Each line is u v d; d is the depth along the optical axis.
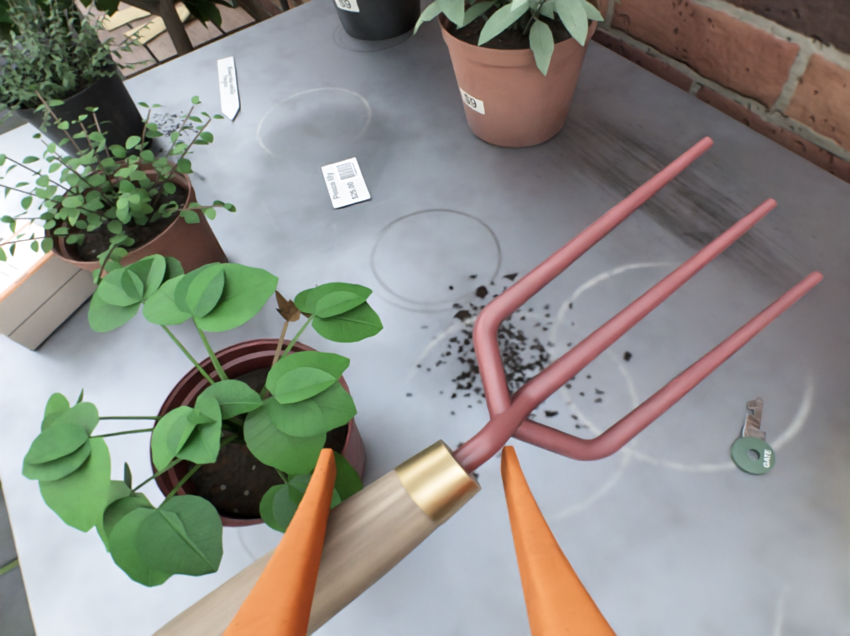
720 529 0.288
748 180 0.418
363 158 0.481
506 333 0.368
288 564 0.124
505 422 0.162
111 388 0.382
